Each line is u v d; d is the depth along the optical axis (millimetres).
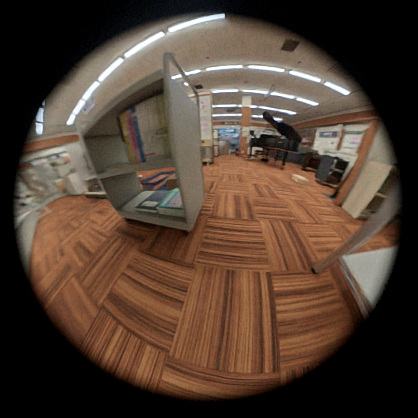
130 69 1028
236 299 330
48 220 742
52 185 1957
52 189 1974
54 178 2006
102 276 351
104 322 170
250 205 954
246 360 120
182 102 286
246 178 1677
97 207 1071
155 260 502
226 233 676
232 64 1395
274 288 338
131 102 234
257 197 1087
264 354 125
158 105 257
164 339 186
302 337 129
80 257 404
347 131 1681
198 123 514
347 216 635
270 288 343
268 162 3714
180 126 322
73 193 1861
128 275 399
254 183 1468
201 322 256
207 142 2603
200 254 547
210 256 534
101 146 457
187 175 471
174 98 232
